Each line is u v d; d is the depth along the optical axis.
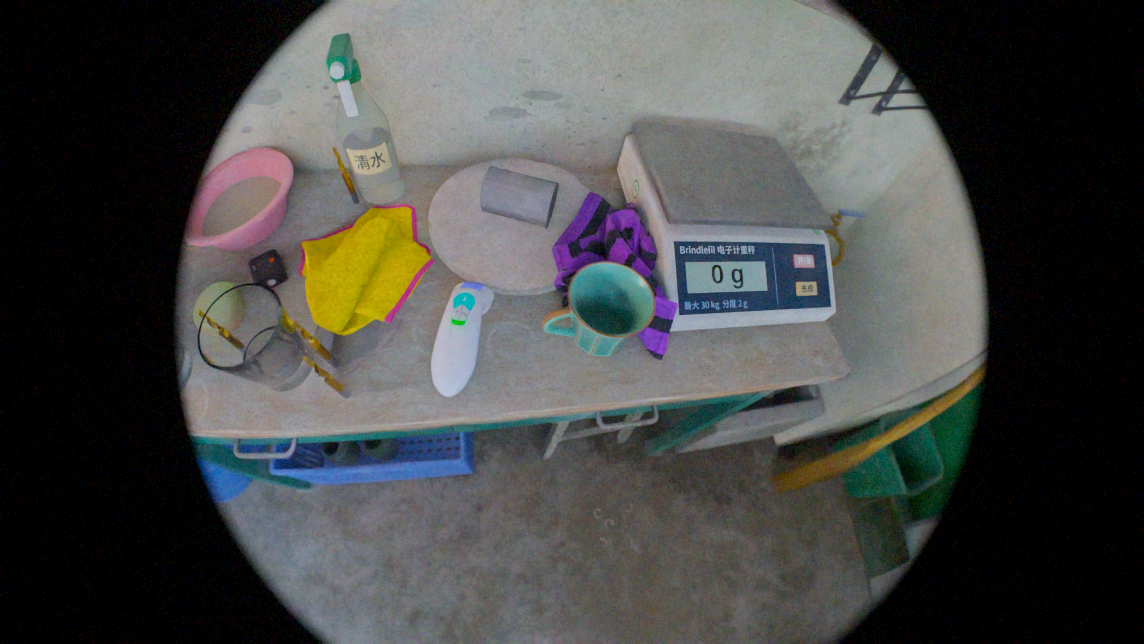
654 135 0.548
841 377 0.535
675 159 0.524
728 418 0.997
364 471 0.825
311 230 0.498
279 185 0.495
